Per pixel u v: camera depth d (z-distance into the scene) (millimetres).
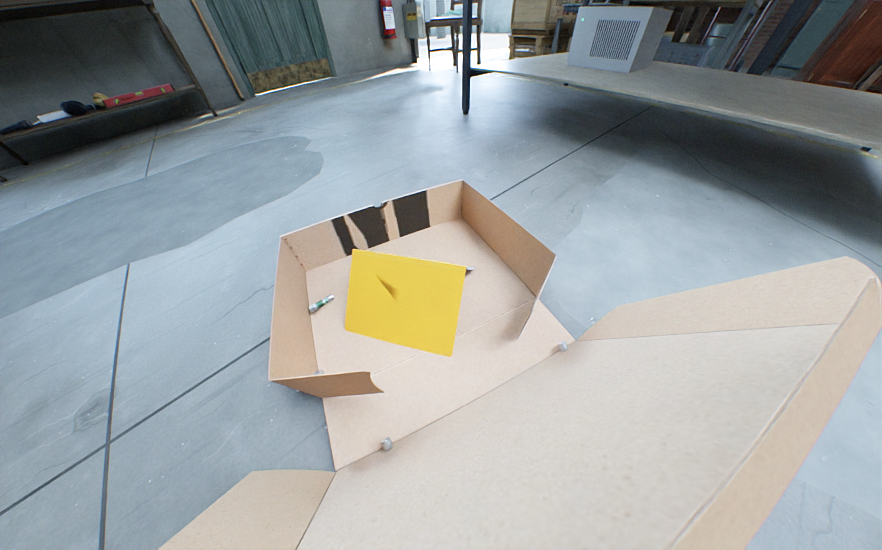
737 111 626
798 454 81
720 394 138
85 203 922
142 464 314
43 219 855
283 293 409
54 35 1331
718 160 904
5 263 665
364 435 333
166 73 1782
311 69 2470
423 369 398
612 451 141
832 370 89
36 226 819
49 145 1547
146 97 1550
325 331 454
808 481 267
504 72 1063
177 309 508
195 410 366
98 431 342
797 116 606
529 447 187
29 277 610
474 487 168
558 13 2124
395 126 1239
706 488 94
